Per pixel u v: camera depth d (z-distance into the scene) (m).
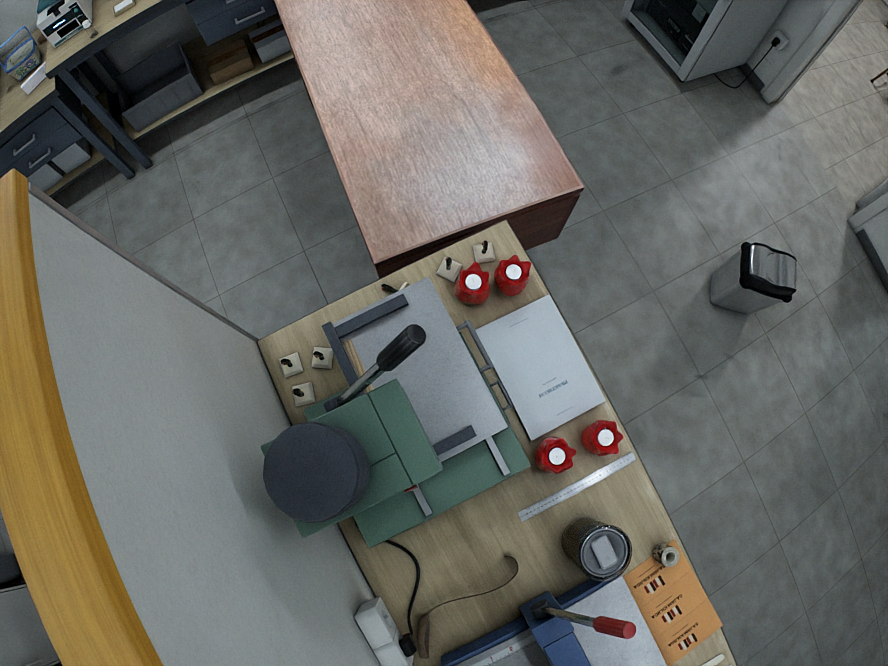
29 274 0.386
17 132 1.570
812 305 2.159
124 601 0.327
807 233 2.249
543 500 1.118
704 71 2.326
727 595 1.858
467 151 1.500
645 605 1.060
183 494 0.526
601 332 2.115
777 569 1.877
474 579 1.078
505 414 1.096
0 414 0.341
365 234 1.435
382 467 0.688
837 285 2.187
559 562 1.086
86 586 0.312
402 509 1.031
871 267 2.217
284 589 0.652
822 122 2.432
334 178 2.269
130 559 0.370
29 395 0.346
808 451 1.998
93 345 0.472
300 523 0.668
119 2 1.479
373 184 1.472
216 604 0.466
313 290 2.146
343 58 1.588
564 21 2.524
